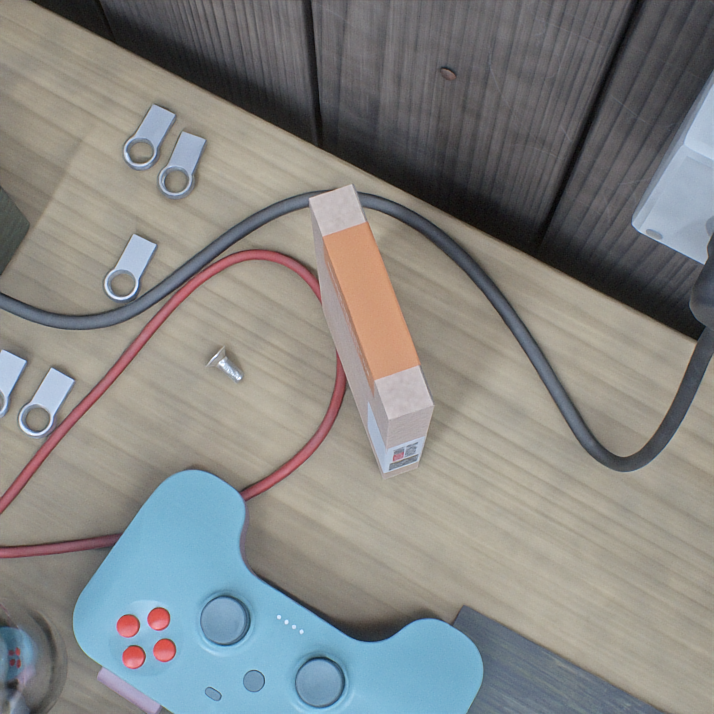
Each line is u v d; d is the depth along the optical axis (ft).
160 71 2.226
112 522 2.082
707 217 1.476
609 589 2.052
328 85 2.151
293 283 2.152
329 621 2.048
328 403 2.113
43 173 2.193
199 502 1.984
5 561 2.072
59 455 2.103
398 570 2.062
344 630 2.045
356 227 1.594
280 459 2.097
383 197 2.177
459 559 2.064
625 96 1.674
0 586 2.065
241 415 2.111
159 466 2.098
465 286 2.147
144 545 1.953
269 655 1.916
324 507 2.082
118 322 2.126
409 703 1.898
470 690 1.912
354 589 2.057
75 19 2.497
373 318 1.573
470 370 2.121
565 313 2.136
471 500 2.081
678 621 2.041
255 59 2.204
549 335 2.130
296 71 2.161
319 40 2.004
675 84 1.585
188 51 2.331
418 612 2.049
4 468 2.100
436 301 2.143
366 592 2.056
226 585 1.938
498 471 2.089
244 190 2.183
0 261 2.118
